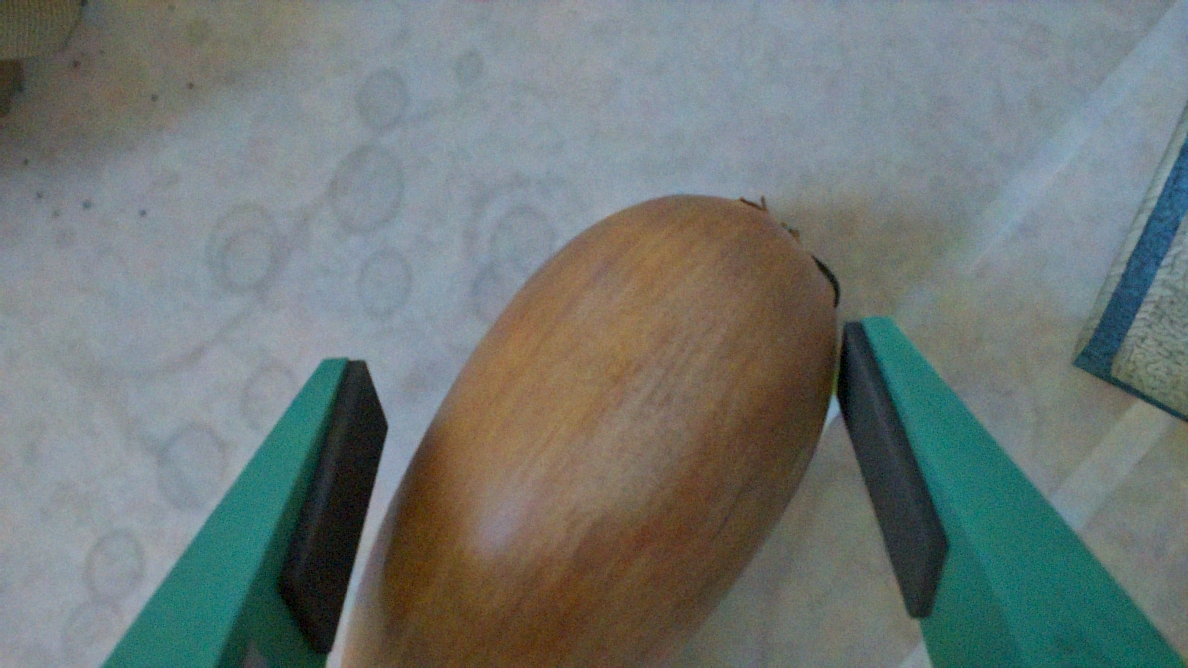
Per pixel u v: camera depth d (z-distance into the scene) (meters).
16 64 0.128
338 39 0.132
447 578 0.088
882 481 0.088
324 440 0.092
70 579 0.127
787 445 0.092
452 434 0.093
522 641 0.086
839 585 0.127
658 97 0.131
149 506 0.128
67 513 0.128
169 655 0.067
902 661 0.127
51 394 0.129
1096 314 0.127
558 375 0.088
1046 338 0.129
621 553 0.086
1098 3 0.132
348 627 0.098
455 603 0.087
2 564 0.127
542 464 0.086
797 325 0.093
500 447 0.088
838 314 0.129
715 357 0.087
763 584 0.127
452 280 0.130
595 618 0.086
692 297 0.089
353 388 0.098
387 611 0.091
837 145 0.131
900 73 0.131
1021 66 0.131
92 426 0.128
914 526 0.078
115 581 0.127
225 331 0.129
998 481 0.075
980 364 0.129
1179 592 0.126
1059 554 0.068
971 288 0.129
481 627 0.086
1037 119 0.131
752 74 0.131
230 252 0.130
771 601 0.126
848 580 0.127
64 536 0.127
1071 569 0.066
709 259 0.092
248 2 0.133
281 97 0.132
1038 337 0.129
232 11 0.132
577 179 0.131
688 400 0.086
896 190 0.130
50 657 0.126
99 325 0.129
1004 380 0.128
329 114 0.131
